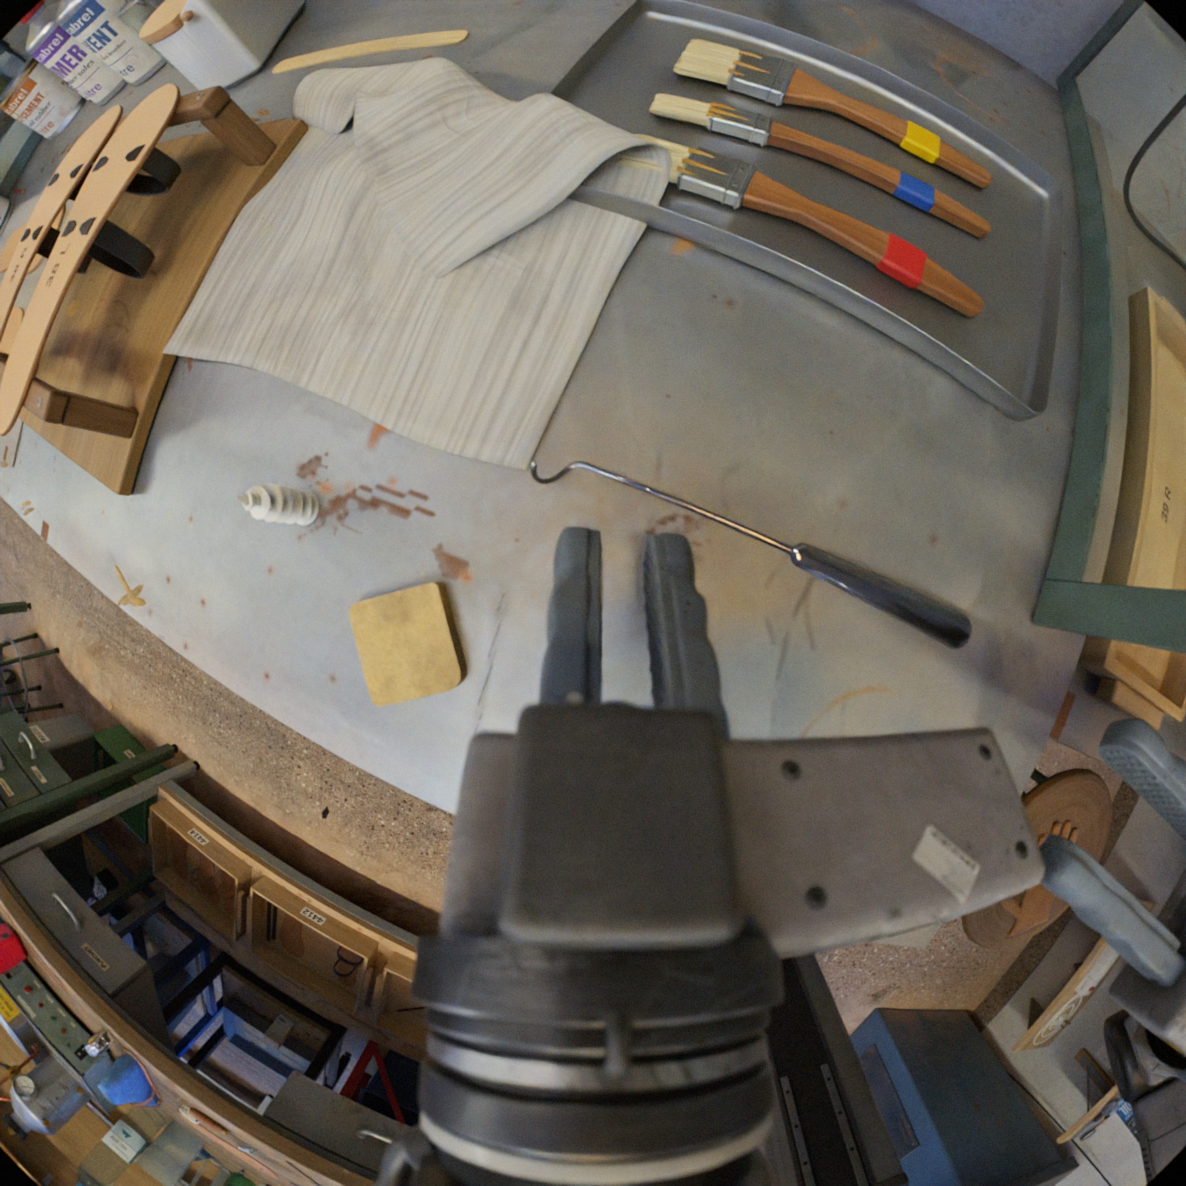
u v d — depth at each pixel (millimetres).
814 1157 295
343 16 190
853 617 199
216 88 124
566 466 202
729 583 202
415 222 191
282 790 1228
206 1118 360
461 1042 52
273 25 174
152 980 576
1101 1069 470
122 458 212
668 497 198
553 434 204
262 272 208
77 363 214
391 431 209
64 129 222
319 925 975
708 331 195
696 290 194
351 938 987
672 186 188
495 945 56
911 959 1111
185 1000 876
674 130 185
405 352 203
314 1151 403
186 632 228
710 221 188
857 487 194
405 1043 1054
